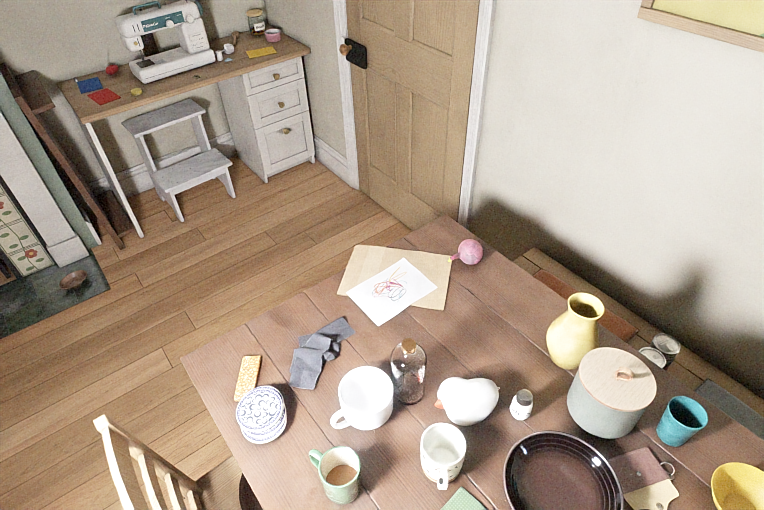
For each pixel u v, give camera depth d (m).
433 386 1.159
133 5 2.512
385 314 1.319
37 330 2.291
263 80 2.679
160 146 2.990
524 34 1.570
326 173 3.129
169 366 2.122
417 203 2.525
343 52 2.307
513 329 1.270
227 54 2.677
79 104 2.306
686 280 1.492
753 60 1.115
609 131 1.480
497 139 1.869
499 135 1.851
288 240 2.682
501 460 1.028
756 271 1.314
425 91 2.085
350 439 1.073
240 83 2.656
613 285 1.728
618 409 0.959
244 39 2.828
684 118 1.290
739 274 1.354
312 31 2.612
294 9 2.662
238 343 1.269
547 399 1.125
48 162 2.334
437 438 1.032
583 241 1.749
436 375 1.180
